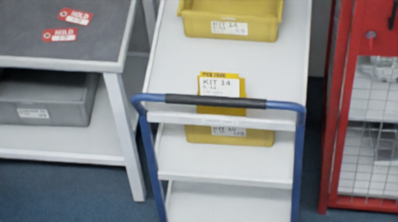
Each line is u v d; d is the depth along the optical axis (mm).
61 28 2490
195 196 2947
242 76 2400
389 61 2628
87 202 3116
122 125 2696
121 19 2498
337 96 2455
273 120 2281
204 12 2394
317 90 3361
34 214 3100
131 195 3122
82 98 2911
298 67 2408
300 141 2329
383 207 2889
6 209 3120
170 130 2681
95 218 3074
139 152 3234
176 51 2470
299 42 2463
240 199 2929
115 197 3121
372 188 2962
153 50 2454
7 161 3245
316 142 3214
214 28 2446
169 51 2472
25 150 3001
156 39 2478
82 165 3214
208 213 2904
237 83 2242
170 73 2422
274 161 2589
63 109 2958
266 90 2365
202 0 2579
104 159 2959
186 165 2599
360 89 2655
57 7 2542
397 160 2972
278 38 2477
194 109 2340
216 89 2266
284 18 2522
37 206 3119
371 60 2657
